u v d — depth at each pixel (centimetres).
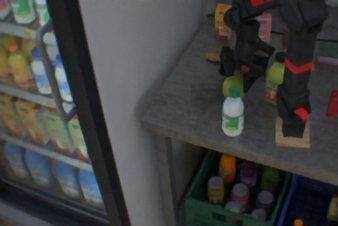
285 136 127.3
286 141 126.4
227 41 160.0
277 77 130.7
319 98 140.0
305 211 186.7
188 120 134.8
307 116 124.3
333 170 121.2
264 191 178.9
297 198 190.5
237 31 129.8
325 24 165.1
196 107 138.4
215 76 147.7
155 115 136.4
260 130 131.6
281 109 121.9
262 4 114.0
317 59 151.4
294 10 100.3
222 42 159.7
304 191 193.4
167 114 136.6
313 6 101.7
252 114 135.9
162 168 153.8
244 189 180.2
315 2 102.3
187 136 132.2
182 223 185.4
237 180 197.7
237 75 147.8
